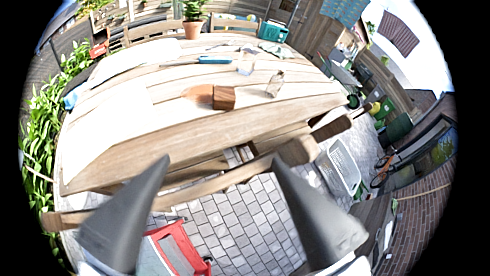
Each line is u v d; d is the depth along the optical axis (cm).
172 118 26.8
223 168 52.6
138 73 32.9
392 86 189.5
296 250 69.4
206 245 64.5
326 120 161.7
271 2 281.5
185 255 43.5
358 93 297.3
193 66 39.0
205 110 29.8
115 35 149.4
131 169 18.9
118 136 20.5
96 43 109.6
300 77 51.9
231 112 31.1
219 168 52.2
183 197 11.8
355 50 241.7
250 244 69.8
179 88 32.1
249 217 81.3
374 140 190.3
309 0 176.2
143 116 24.6
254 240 71.9
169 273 17.0
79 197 38.0
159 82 32.1
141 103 26.3
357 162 135.9
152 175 6.2
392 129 154.7
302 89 45.9
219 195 86.1
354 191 80.3
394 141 154.2
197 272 38.6
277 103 36.9
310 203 5.5
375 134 209.1
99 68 31.6
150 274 14.5
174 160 22.3
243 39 65.5
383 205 49.3
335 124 22.6
